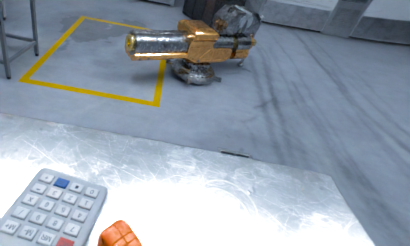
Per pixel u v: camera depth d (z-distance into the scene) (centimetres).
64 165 41.2
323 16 353.3
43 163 41.0
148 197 39.0
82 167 41.4
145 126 165.9
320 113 207.7
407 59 326.4
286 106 208.4
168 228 35.8
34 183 36.7
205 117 182.1
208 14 308.3
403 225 141.6
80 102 175.3
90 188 37.1
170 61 228.7
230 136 170.6
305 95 226.2
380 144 188.6
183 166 44.4
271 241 36.7
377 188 156.3
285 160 161.2
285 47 306.3
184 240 34.9
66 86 186.8
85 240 32.2
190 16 337.2
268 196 42.3
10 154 41.5
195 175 43.3
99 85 193.5
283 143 173.2
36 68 199.1
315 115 204.5
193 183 42.1
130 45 180.1
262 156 160.8
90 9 311.5
